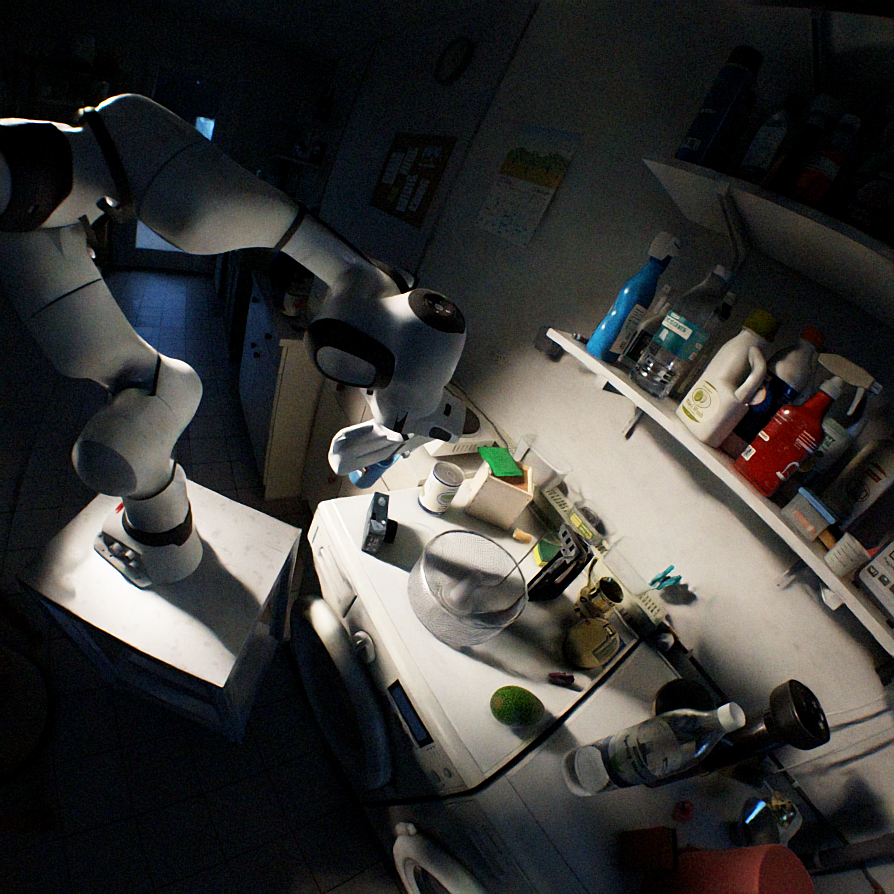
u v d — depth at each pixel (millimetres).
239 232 318
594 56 791
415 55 1471
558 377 1062
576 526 931
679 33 597
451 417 498
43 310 272
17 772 493
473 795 429
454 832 472
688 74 618
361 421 1168
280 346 1253
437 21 1311
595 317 950
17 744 503
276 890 602
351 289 404
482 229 1239
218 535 696
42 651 760
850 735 465
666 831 353
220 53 2101
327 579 732
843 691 494
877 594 340
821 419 416
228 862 612
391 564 701
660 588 787
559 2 823
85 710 722
